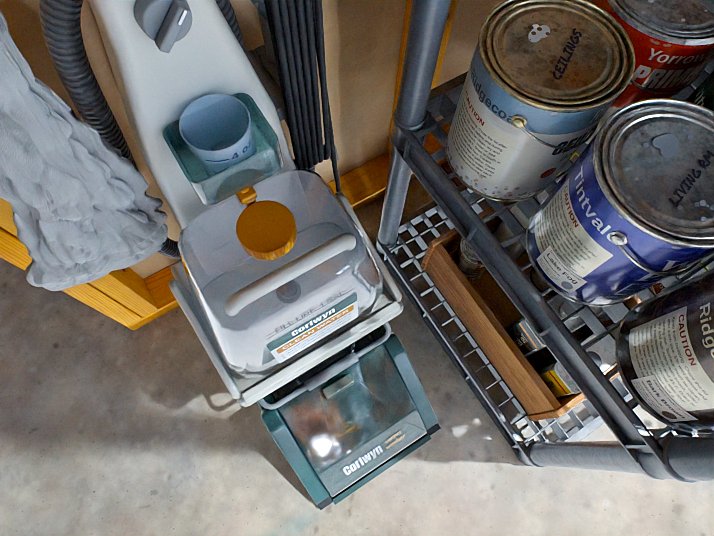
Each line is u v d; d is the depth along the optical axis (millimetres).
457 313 1032
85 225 503
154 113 423
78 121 416
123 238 550
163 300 1081
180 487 975
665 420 539
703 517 969
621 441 588
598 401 604
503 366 952
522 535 953
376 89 986
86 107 485
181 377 1056
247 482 980
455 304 1014
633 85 577
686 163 456
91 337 1086
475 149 588
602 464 674
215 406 1034
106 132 523
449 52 1020
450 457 1004
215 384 1051
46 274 546
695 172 453
